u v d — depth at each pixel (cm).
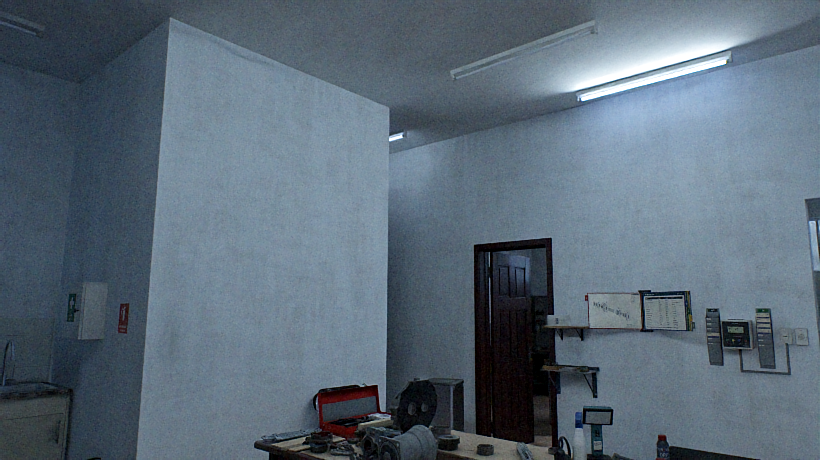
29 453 388.2
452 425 462.5
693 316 441.9
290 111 446.0
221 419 376.5
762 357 406.2
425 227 641.3
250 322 400.4
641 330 464.5
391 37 400.8
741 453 409.6
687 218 453.4
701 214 446.7
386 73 461.2
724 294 429.2
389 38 402.3
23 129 452.0
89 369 398.3
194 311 369.1
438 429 302.0
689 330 422.0
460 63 441.8
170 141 367.5
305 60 438.4
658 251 465.6
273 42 409.5
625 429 466.7
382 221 515.9
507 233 566.5
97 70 459.4
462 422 485.1
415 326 634.0
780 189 412.6
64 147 473.7
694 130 457.7
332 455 268.5
